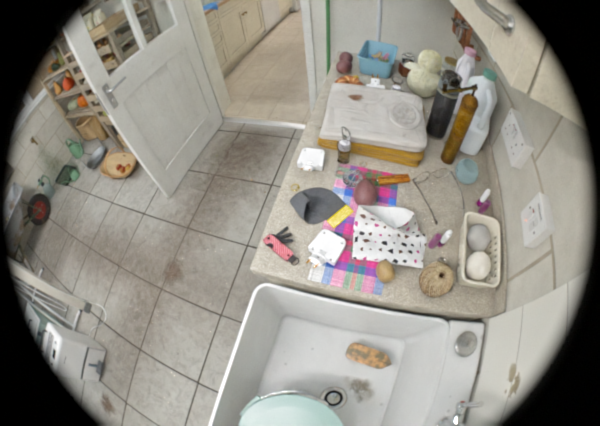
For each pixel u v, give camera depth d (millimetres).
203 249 1645
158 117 1528
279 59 2805
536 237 363
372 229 632
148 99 1387
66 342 912
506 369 337
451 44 1109
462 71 712
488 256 503
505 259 505
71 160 2399
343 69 956
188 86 1688
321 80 1651
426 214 644
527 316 345
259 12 2786
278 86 2484
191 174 1986
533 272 377
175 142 1769
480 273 488
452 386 441
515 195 520
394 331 718
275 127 2160
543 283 330
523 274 416
